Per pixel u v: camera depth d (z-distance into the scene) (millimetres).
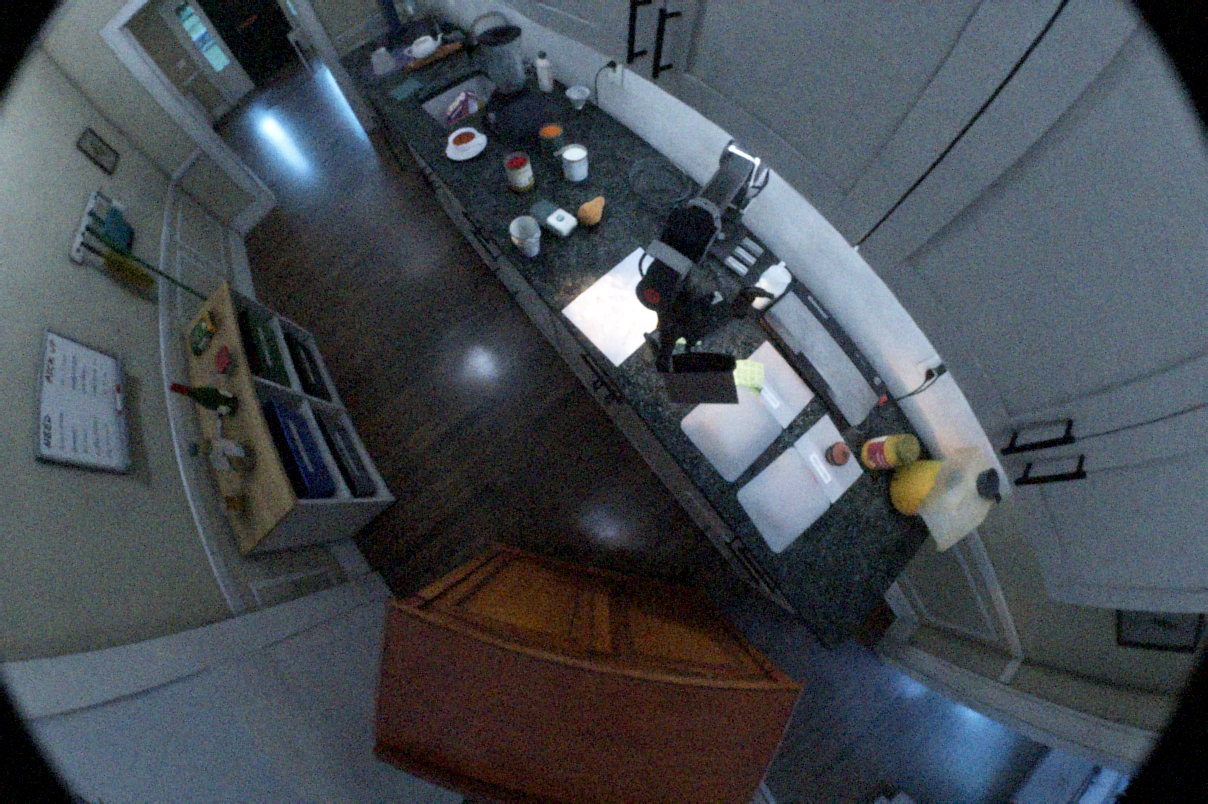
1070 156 120
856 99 306
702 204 514
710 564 1680
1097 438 199
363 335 1969
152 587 515
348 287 2048
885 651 1417
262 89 2917
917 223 344
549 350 1932
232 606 772
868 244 435
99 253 614
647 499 1758
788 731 1425
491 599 1047
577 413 1856
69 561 256
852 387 856
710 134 899
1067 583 271
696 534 1716
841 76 298
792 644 1562
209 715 403
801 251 930
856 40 245
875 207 386
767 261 1028
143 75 615
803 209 825
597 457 1807
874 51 239
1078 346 204
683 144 1015
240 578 895
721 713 677
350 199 2227
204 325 1129
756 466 894
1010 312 285
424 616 743
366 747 781
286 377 1487
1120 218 95
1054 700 371
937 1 135
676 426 920
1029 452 322
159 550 614
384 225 2151
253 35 2296
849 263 808
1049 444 259
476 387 1891
